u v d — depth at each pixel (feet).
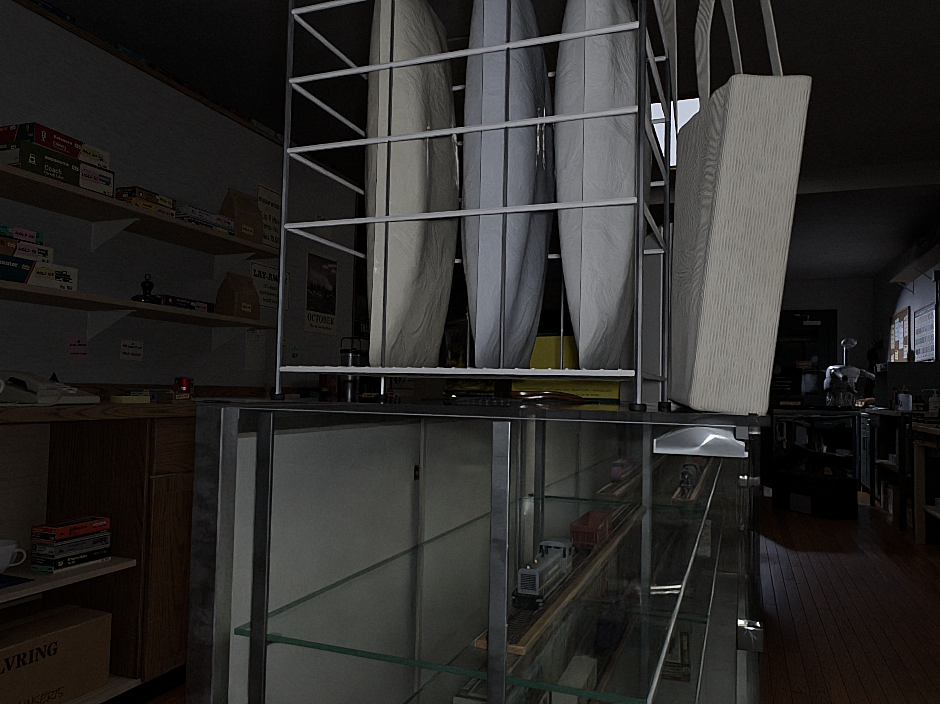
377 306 2.212
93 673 6.426
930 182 16.046
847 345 26.451
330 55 11.650
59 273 6.529
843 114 13.596
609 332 2.093
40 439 7.157
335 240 12.476
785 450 21.442
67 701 6.195
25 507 7.011
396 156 2.243
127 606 6.766
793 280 32.888
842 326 32.059
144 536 6.757
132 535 6.786
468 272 2.132
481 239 2.094
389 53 2.254
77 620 6.373
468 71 2.170
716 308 1.865
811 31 10.545
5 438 6.817
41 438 7.168
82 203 6.983
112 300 6.992
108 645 6.570
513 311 2.220
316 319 11.912
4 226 6.193
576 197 2.003
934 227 21.676
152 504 6.773
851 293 31.993
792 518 18.495
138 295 7.585
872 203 19.725
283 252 2.262
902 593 11.557
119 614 6.797
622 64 2.081
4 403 5.774
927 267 21.898
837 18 10.168
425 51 2.376
